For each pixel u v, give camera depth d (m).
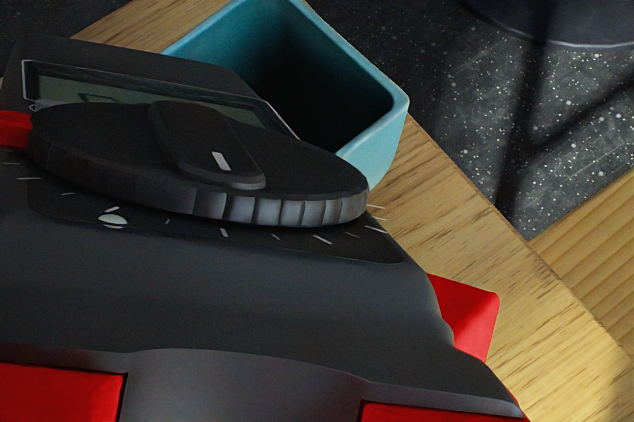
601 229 0.929
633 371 0.574
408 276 0.177
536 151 1.479
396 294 0.175
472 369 0.163
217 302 0.165
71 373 0.143
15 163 0.186
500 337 0.584
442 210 0.615
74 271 0.162
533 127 1.493
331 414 0.154
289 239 0.177
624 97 1.506
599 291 0.907
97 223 0.166
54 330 0.147
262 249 0.172
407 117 0.639
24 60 0.262
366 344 0.163
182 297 0.164
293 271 0.172
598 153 1.474
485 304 0.200
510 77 1.525
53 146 0.181
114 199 0.178
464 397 0.154
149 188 0.175
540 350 0.580
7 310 0.150
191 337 0.153
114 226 0.168
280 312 0.167
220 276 0.168
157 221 0.172
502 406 0.156
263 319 0.164
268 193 0.178
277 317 0.165
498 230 0.608
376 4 1.582
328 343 0.160
